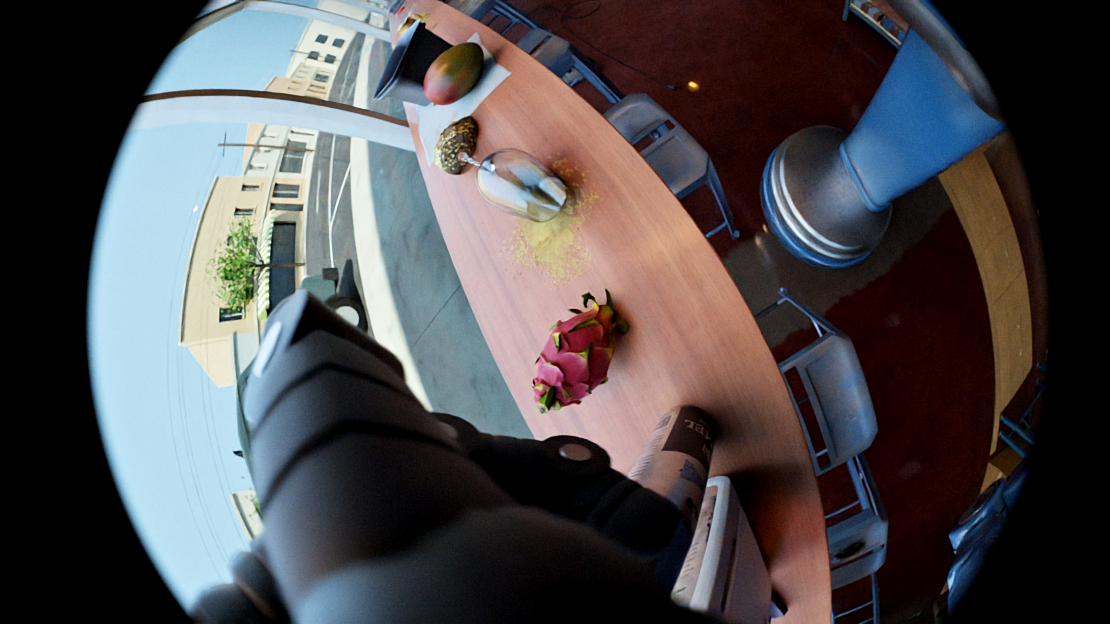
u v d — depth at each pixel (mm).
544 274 347
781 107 809
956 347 391
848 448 355
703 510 204
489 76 368
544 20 1397
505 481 55
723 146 1025
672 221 256
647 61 1108
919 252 530
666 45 1021
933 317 504
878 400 720
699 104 1033
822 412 396
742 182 1014
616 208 286
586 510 53
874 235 543
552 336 267
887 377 693
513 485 55
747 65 827
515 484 55
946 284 429
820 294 889
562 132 308
